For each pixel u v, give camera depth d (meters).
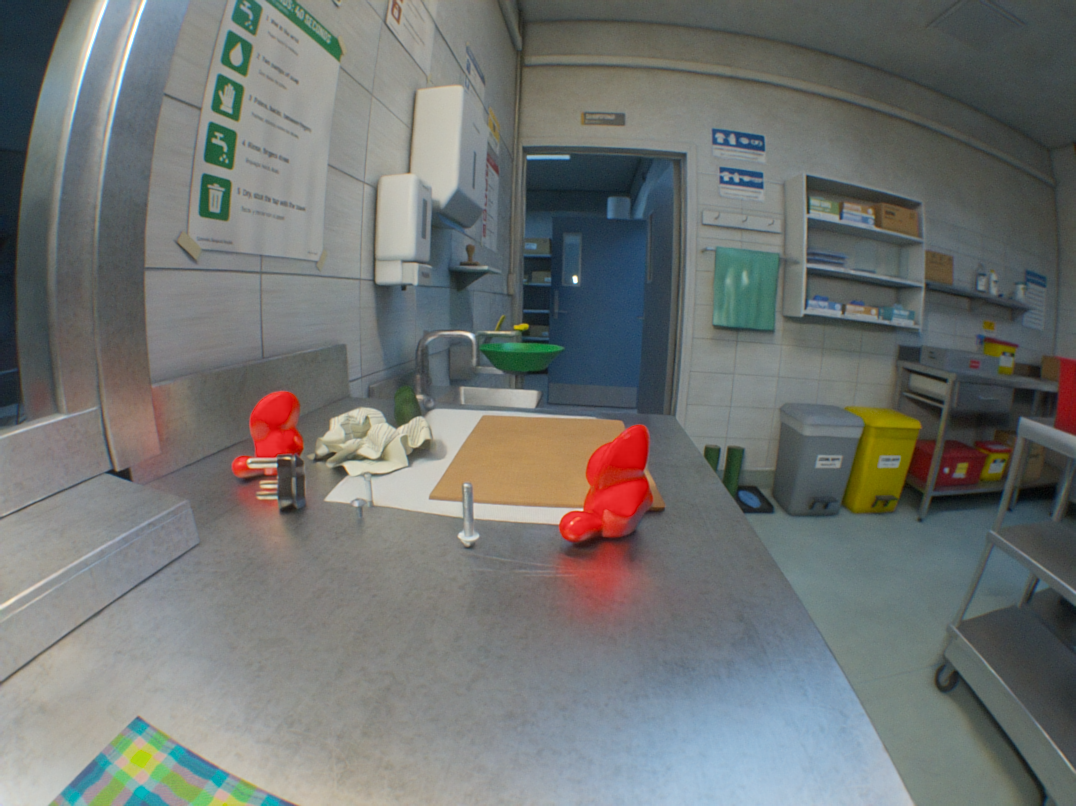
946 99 1.850
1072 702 0.359
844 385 2.413
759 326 2.328
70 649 0.127
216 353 0.465
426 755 0.137
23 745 0.060
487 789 0.124
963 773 0.506
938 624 1.127
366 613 0.225
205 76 0.346
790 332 2.405
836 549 1.814
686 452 0.531
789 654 0.188
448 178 0.972
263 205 0.513
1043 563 0.574
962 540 1.664
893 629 1.181
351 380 0.827
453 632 0.218
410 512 0.358
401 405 0.580
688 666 0.190
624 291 4.567
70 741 0.079
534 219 6.845
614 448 0.308
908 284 2.008
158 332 0.368
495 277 2.082
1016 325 2.086
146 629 0.167
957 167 1.960
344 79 0.639
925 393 2.083
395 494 0.387
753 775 0.120
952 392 1.785
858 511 2.151
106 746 0.088
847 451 2.083
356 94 0.691
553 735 0.152
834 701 0.149
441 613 0.233
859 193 2.045
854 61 1.945
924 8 1.155
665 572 0.279
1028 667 0.560
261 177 0.496
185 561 0.239
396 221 0.840
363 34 0.656
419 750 0.140
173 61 0.292
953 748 0.600
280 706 0.148
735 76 2.099
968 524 1.813
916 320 2.052
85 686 0.112
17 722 0.068
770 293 2.260
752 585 0.256
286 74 0.486
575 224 4.491
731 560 0.288
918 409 2.357
